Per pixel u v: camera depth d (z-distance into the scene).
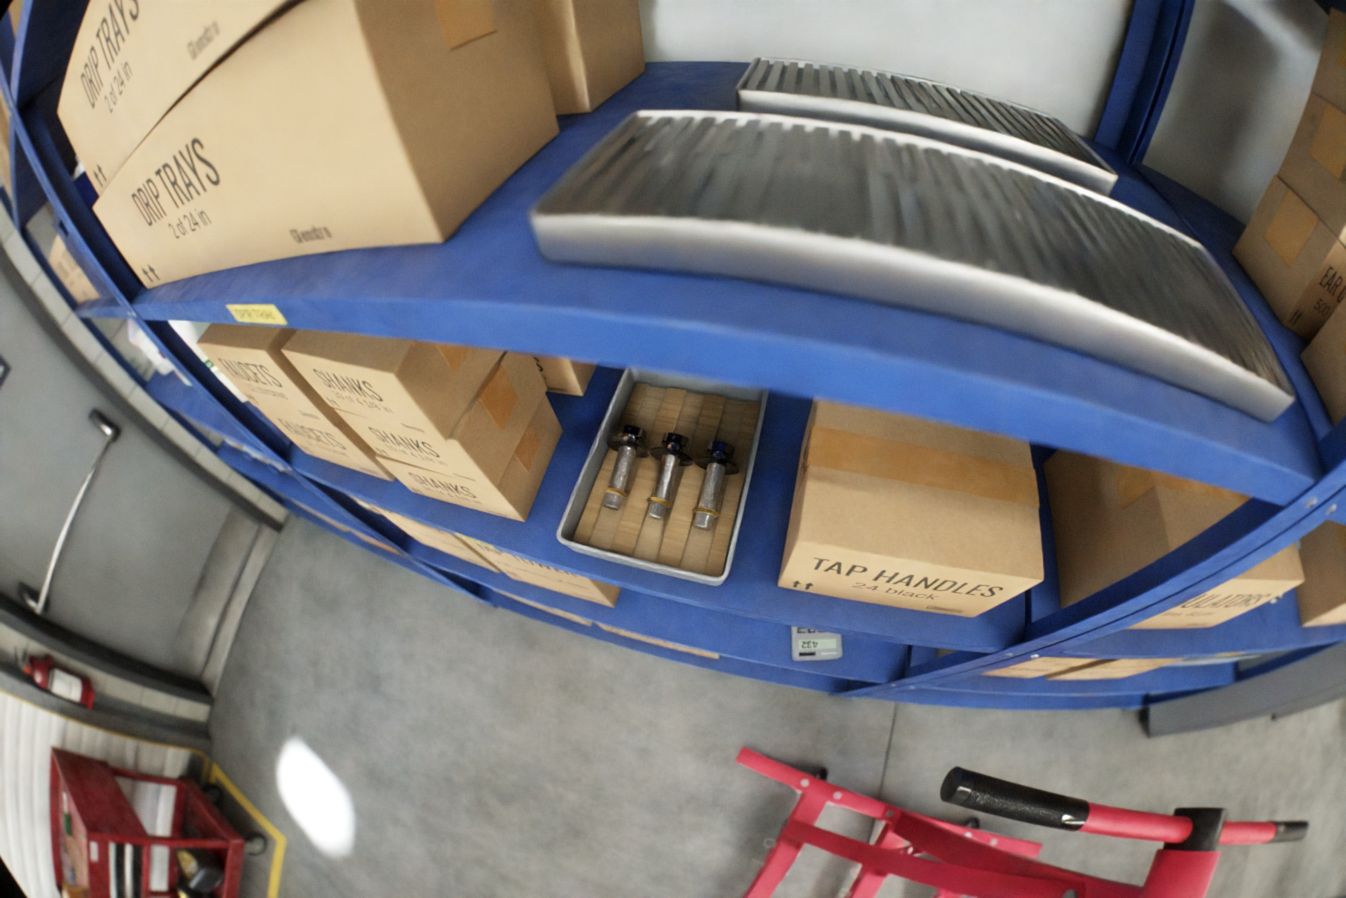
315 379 0.392
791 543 0.440
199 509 1.307
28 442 0.445
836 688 1.197
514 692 1.323
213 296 0.238
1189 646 0.384
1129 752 0.956
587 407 0.680
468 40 0.171
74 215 0.176
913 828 0.831
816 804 0.996
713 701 1.297
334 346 0.354
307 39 0.111
